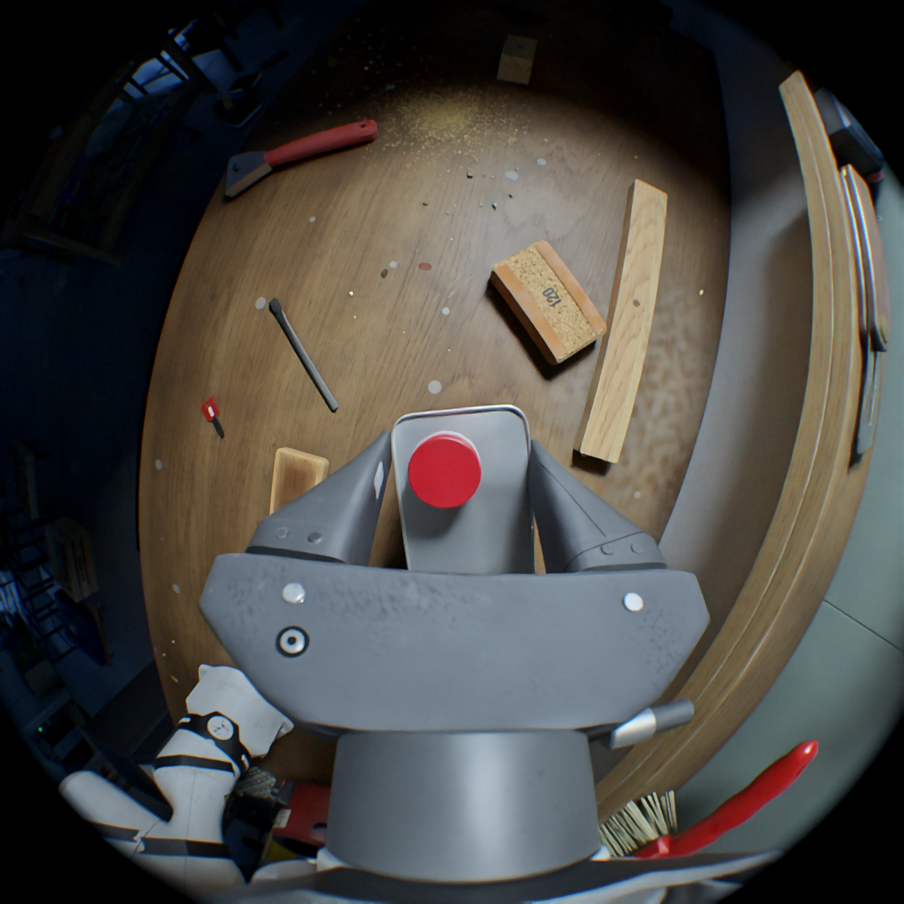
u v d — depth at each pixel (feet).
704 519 1.014
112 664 4.973
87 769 3.453
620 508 1.203
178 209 3.591
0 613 5.031
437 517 0.564
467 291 1.106
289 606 0.238
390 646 0.222
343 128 0.927
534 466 0.510
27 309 3.697
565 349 1.031
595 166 1.016
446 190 1.049
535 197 1.048
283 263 1.090
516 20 0.848
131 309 3.825
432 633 0.234
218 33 1.889
